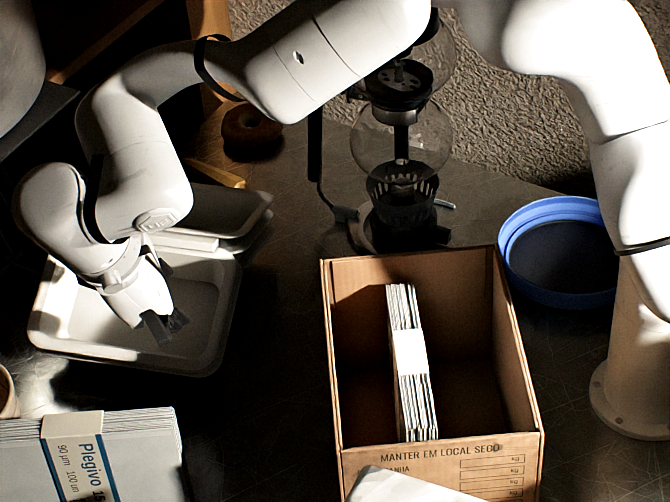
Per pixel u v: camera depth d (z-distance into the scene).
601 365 1.440
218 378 1.476
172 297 1.504
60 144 2.167
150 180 1.076
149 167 1.081
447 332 1.431
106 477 1.278
